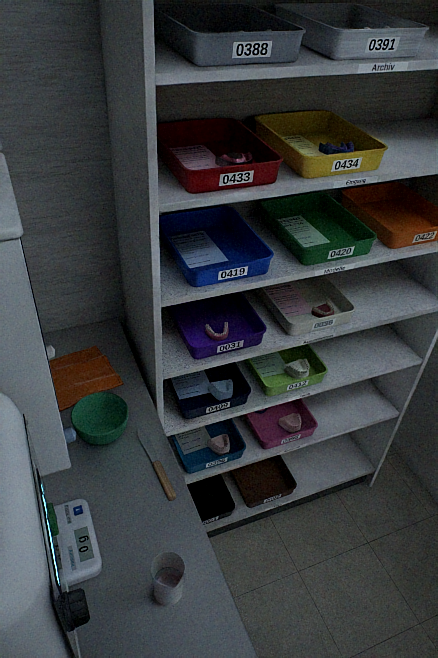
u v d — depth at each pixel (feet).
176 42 2.901
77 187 3.821
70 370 4.141
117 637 2.714
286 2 3.527
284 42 2.808
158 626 2.765
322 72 2.945
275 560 6.087
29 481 1.230
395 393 5.943
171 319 4.530
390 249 4.234
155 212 3.075
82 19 3.171
